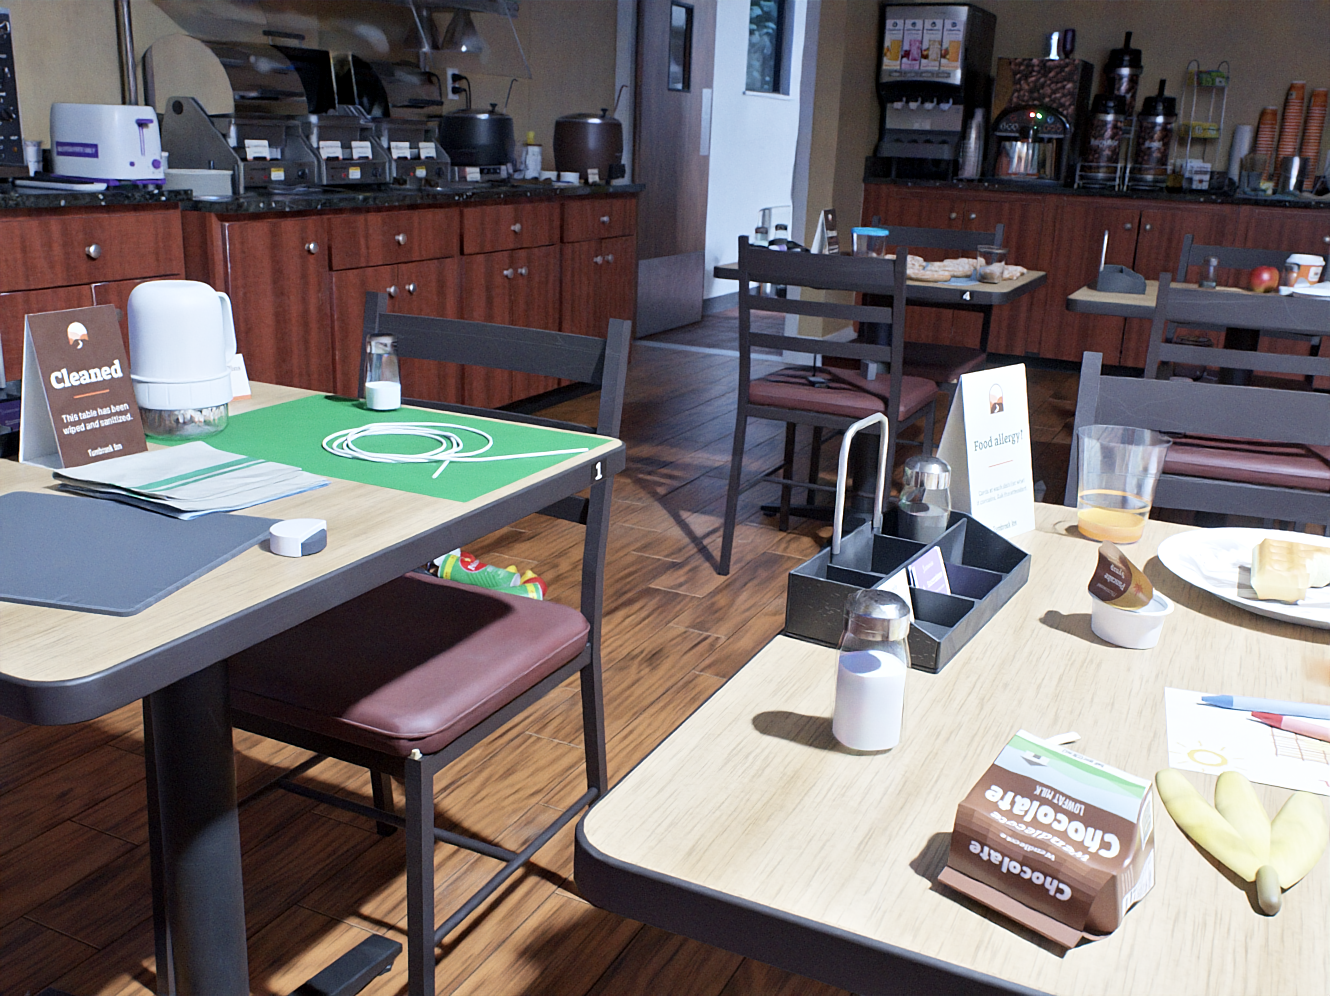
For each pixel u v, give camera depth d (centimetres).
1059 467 436.5
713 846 61.3
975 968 53.0
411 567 105.1
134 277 300.1
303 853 190.0
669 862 59.8
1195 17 602.2
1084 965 53.5
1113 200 578.8
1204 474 256.5
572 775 216.0
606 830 62.3
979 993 52.7
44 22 336.1
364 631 151.4
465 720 135.7
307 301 348.5
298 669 139.5
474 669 141.6
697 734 72.6
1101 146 587.9
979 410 107.3
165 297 127.3
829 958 55.5
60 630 83.4
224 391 133.1
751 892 57.7
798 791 66.8
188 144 356.0
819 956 55.8
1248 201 552.2
